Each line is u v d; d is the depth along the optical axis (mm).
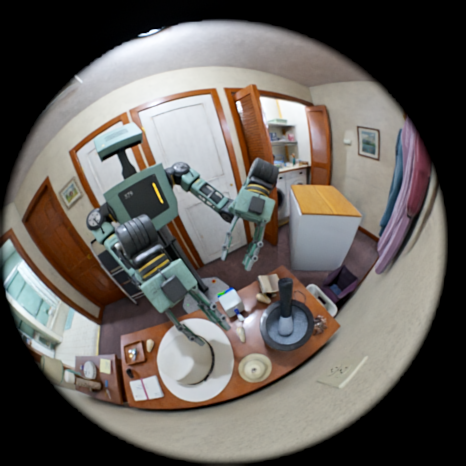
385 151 483
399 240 159
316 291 921
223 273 1667
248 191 291
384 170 645
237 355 338
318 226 951
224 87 689
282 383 219
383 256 235
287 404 92
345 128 841
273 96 852
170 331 449
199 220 1475
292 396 113
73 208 734
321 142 1273
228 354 344
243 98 744
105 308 1533
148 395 204
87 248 994
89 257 1066
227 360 327
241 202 293
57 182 489
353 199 1387
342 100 532
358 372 50
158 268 200
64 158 428
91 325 1239
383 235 245
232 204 522
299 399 89
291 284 275
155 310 1418
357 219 737
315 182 1830
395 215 171
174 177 543
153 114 679
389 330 57
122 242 172
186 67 424
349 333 210
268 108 1581
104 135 250
